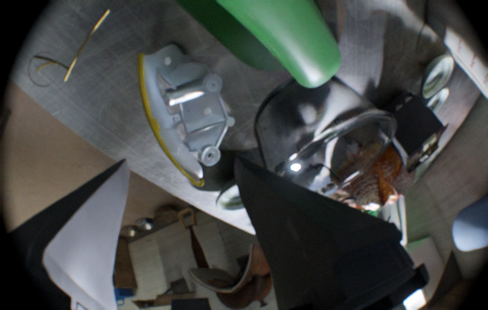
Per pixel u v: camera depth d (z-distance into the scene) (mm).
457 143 431
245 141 262
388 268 53
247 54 129
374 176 384
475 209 297
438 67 269
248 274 1329
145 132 192
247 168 102
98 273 62
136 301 1507
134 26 115
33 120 842
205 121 173
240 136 251
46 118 893
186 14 124
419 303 663
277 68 146
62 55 101
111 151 191
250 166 105
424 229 776
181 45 142
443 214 597
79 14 87
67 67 109
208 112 205
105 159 1371
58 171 1223
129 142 193
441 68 273
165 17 120
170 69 143
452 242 559
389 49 216
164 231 2346
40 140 963
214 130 180
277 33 71
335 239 54
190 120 165
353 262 55
